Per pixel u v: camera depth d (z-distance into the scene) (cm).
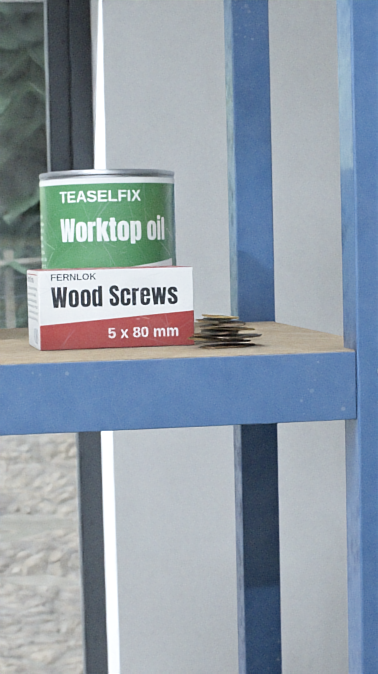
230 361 97.7
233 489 408.4
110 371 96.3
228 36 136.6
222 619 409.9
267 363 98.2
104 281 106.0
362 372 99.2
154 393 96.9
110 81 396.2
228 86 137.3
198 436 405.8
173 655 407.9
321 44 406.1
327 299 410.4
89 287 105.7
